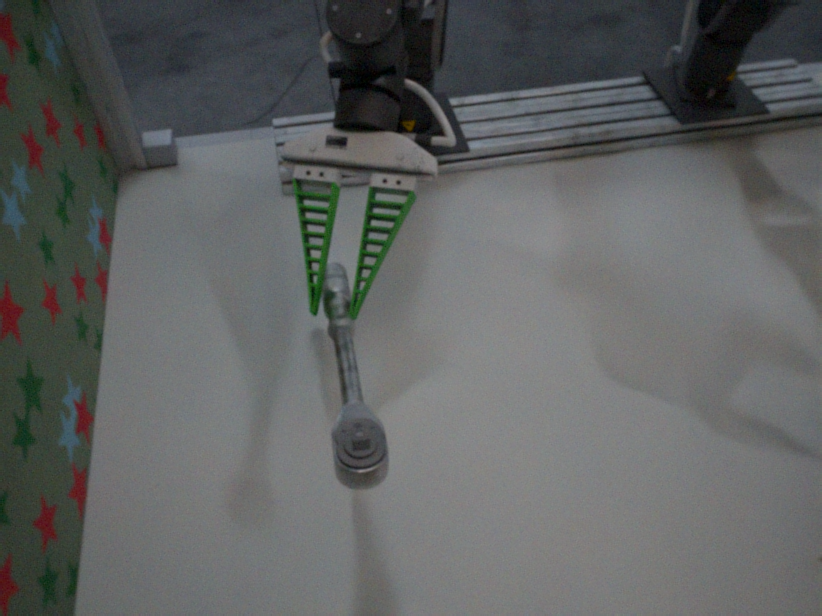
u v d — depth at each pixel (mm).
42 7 727
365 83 589
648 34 2699
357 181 915
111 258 832
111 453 665
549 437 679
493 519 625
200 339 754
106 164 878
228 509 629
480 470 656
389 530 617
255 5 2827
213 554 602
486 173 940
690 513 630
